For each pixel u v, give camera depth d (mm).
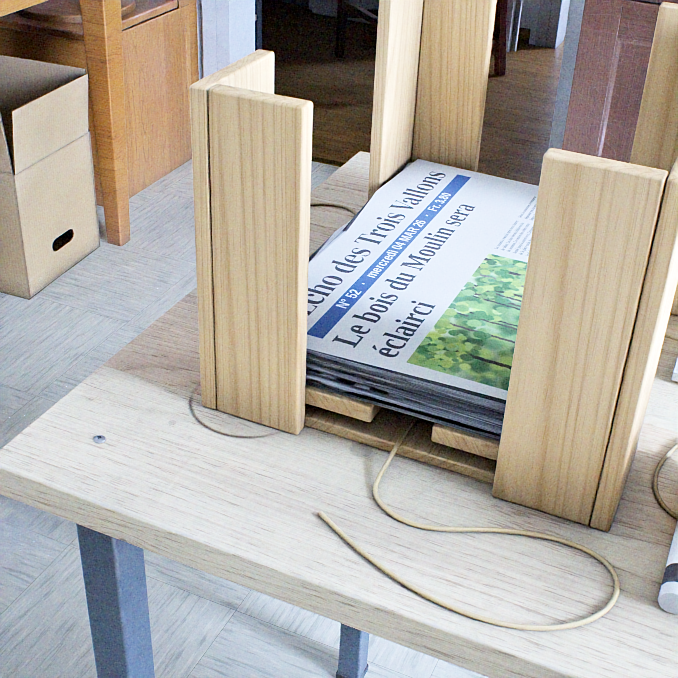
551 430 578
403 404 634
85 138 2296
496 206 837
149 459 637
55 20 2445
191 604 1515
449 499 617
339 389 652
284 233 591
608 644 525
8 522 1646
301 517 598
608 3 1884
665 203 489
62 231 2295
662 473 645
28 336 2116
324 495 615
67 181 2269
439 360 640
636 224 500
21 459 632
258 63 614
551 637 528
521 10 4030
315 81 3573
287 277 605
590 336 540
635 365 537
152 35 2605
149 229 2553
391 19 796
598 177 497
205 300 640
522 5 4019
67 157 2247
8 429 1851
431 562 571
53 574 1554
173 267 2391
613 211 502
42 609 1494
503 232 797
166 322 775
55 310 2208
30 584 1535
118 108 2302
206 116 575
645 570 572
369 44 3980
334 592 552
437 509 609
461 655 535
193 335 761
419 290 714
